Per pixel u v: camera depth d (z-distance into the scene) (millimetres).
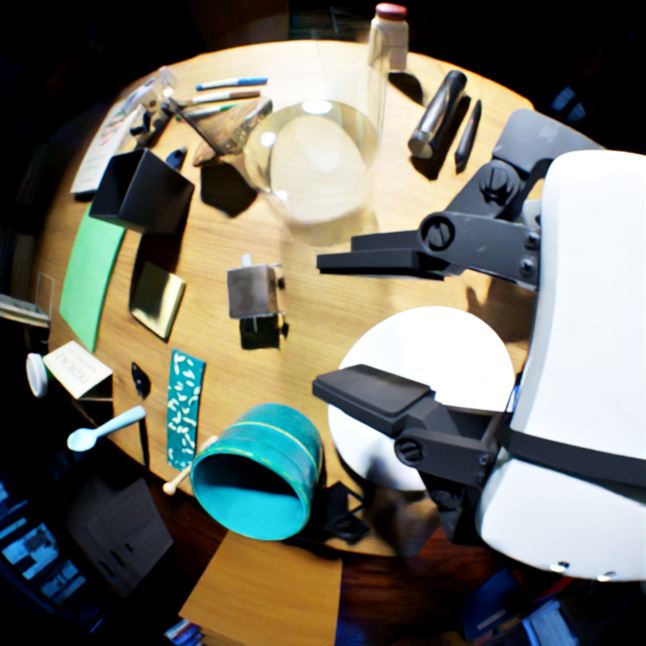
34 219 337
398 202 231
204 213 257
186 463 279
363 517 258
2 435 510
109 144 255
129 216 177
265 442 174
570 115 664
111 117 255
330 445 256
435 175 222
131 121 249
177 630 267
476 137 209
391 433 65
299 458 181
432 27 742
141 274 275
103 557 592
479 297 226
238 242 254
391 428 65
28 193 310
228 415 269
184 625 305
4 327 1158
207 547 1222
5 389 1157
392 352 205
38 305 335
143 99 188
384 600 1087
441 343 199
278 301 253
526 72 679
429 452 58
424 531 250
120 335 287
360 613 1131
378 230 235
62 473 1557
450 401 198
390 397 76
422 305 235
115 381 295
